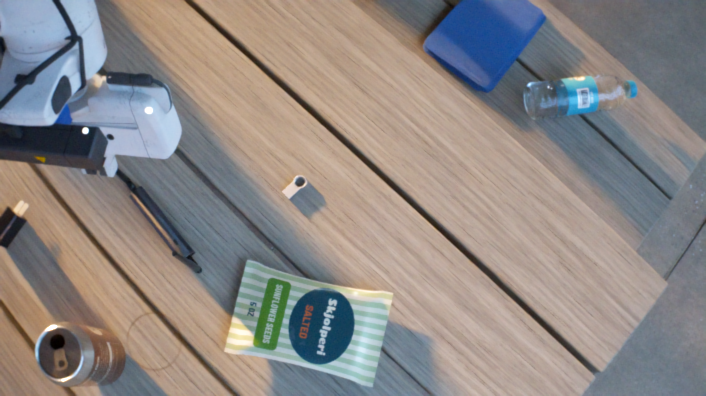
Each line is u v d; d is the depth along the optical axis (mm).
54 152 509
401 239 736
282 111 776
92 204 743
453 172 758
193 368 695
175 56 795
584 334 708
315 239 735
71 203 743
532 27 1130
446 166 760
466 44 1118
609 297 720
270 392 689
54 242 730
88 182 750
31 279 717
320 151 763
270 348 685
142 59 794
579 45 1140
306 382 693
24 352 694
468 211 746
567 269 728
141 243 731
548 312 715
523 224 742
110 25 808
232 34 805
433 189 752
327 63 793
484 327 710
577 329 710
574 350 711
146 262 726
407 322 711
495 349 704
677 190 1068
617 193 1065
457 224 741
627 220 1053
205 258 728
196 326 707
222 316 711
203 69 790
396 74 790
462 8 1137
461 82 1115
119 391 685
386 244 735
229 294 717
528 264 730
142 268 724
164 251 729
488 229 740
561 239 738
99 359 607
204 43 800
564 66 1128
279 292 699
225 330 707
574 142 1089
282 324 690
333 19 810
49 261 724
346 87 785
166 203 744
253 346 688
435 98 782
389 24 1144
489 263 730
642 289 722
